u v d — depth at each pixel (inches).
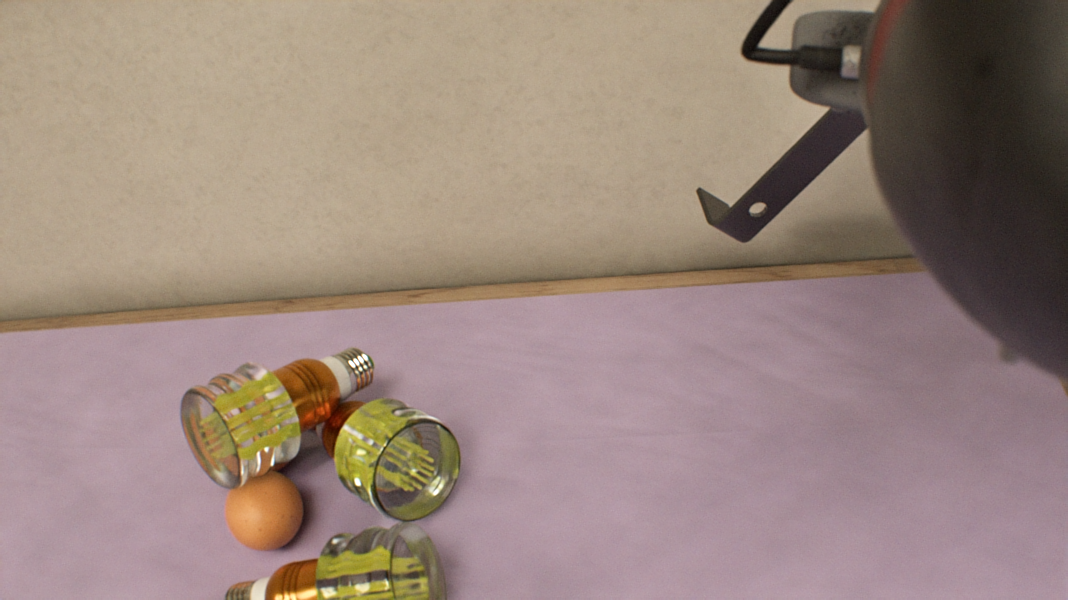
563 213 22.98
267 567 17.76
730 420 19.28
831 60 10.83
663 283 23.45
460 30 19.79
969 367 19.35
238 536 16.91
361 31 19.92
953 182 4.15
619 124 21.15
